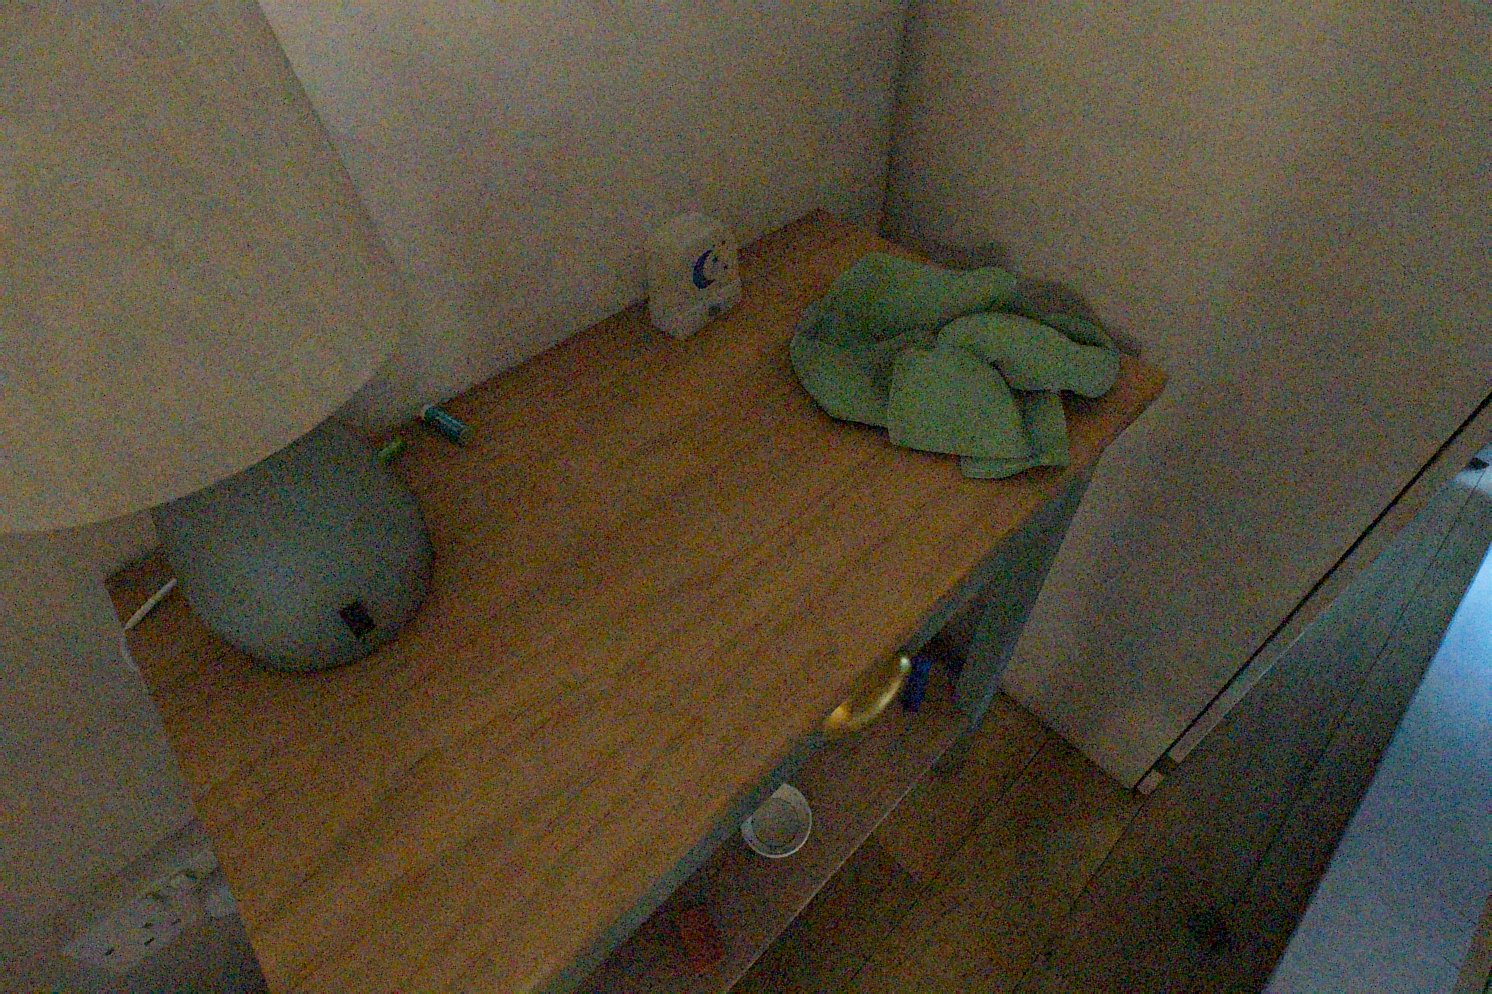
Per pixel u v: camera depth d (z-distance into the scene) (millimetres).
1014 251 814
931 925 1037
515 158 562
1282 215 612
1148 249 706
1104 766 1166
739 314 696
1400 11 502
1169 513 840
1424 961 795
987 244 835
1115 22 630
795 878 911
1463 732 959
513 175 568
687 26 603
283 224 284
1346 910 829
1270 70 569
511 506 545
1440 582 1385
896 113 835
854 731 515
